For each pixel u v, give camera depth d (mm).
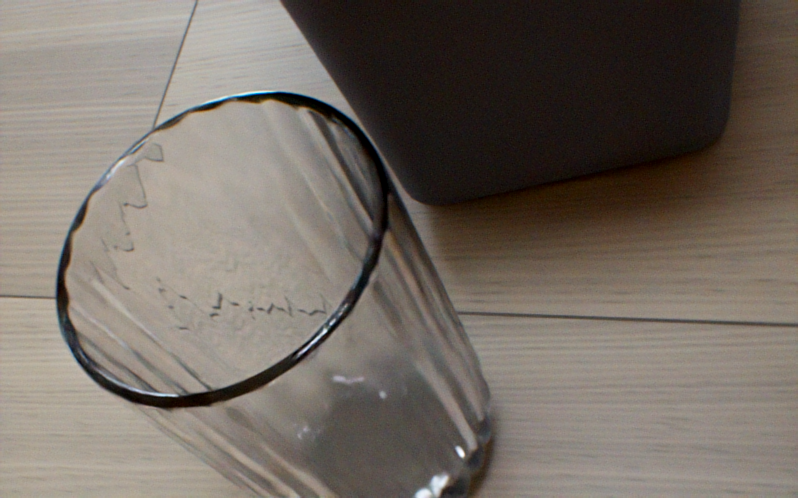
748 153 253
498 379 254
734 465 223
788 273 236
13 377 319
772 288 236
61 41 381
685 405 233
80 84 366
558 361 249
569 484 236
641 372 240
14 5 402
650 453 231
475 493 244
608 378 243
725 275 242
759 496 219
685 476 226
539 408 246
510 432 247
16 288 335
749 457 223
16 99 377
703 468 225
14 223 349
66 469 296
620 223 258
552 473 238
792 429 222
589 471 235
